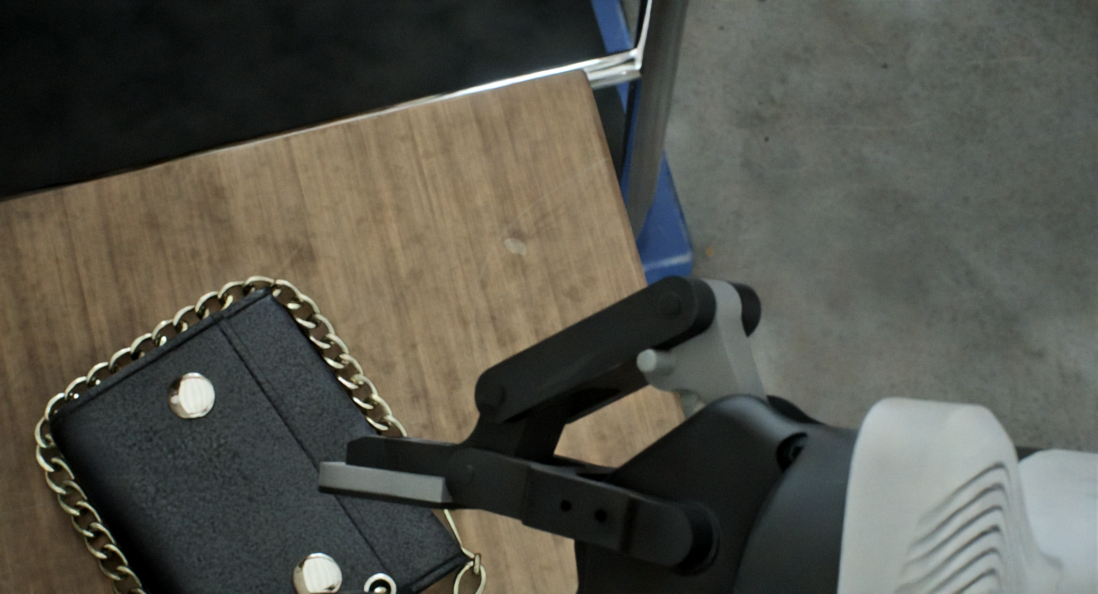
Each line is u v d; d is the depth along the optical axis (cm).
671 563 50.8
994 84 191.7
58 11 174.3
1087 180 189.5
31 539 79.9
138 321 82.0
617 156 171.6
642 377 54.3
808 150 190.0
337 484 57.1
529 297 82.4
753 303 53.4
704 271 187.1
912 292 186.7
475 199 83.4
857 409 184.1
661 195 171.1
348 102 172.6
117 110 172.2
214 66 173.2
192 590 78.0
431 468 56.1
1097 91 191.6
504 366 54.4
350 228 83.1
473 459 54.8
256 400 79.8
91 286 82.4
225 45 173.7
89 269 82.5
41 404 81.2
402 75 173.2
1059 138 190.5
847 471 48.2
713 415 51.4
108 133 171.7
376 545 78.5
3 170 170.8
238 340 80.4
